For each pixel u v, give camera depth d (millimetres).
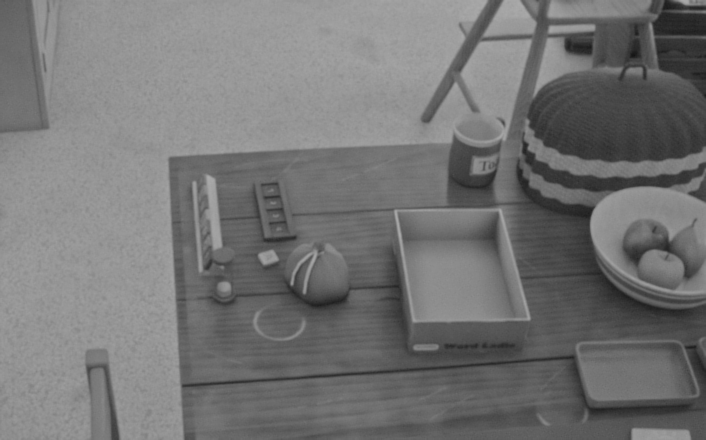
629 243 1647
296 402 1485
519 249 1704
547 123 1705
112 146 3098
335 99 3273
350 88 3316
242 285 1637
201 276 1649
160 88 3301
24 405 2439
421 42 3511
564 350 1558
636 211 1708
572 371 1531
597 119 1664
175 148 3094
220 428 1452
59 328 2605
